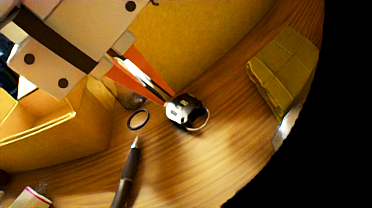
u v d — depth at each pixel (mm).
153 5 199
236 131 109
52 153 223
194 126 150
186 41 201
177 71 207
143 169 144
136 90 139
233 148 98
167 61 207
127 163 151
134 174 140
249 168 66
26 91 426
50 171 220
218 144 113
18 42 108
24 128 385
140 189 123
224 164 91
